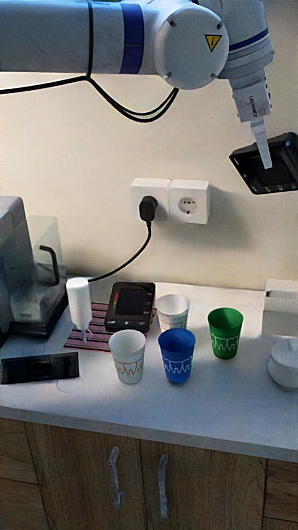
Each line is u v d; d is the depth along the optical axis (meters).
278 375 1.029
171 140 1.203
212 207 1.261
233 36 0.866
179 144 1.203
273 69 1.080
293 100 1.101
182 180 1.238
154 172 1.250
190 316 1.263
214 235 1.296
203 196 1.205
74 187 1.319
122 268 1.337
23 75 1.206
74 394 1.080
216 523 1.125
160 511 1.148
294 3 1.014
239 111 0.941
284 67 1.074
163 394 1.066
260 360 1.128
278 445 0.950
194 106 1.153
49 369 1.143
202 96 1.139
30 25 0.683
